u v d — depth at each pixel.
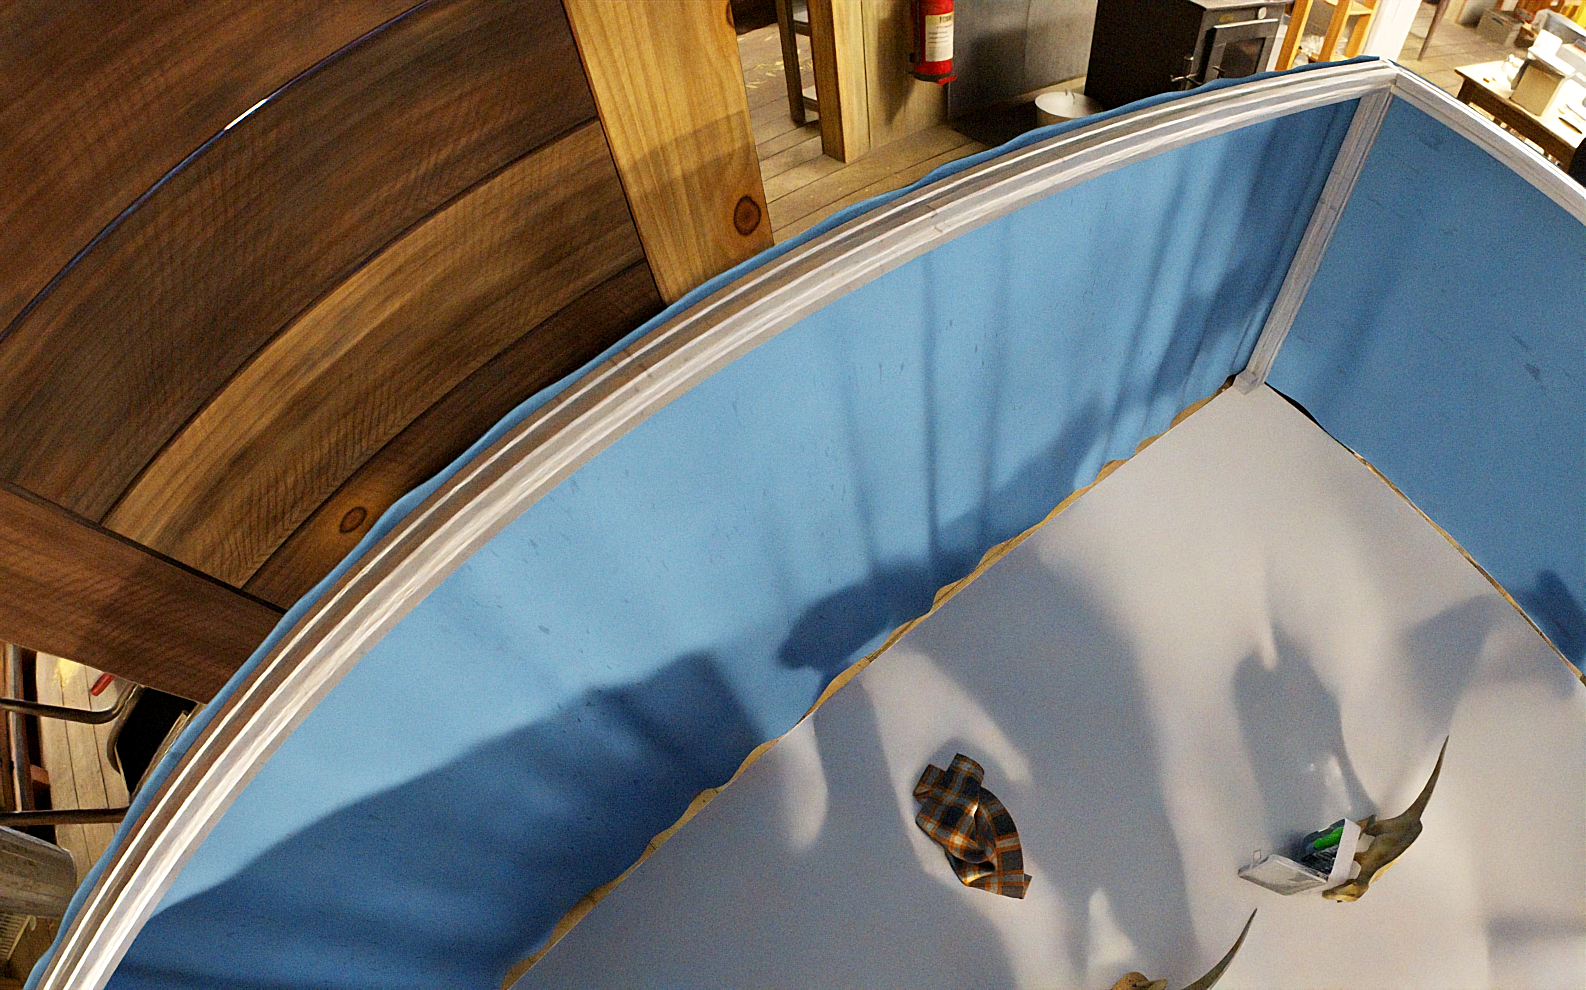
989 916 0.853
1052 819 0.885
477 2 0.285
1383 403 0.955
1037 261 0.552
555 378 0.642
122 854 0.260
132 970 0.315
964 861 0.863
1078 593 0.968
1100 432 0.906
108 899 0.252
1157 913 0.859
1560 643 0.972
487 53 0.327
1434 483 0.982
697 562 0.548
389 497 0.583
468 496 0.319
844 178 2.316
